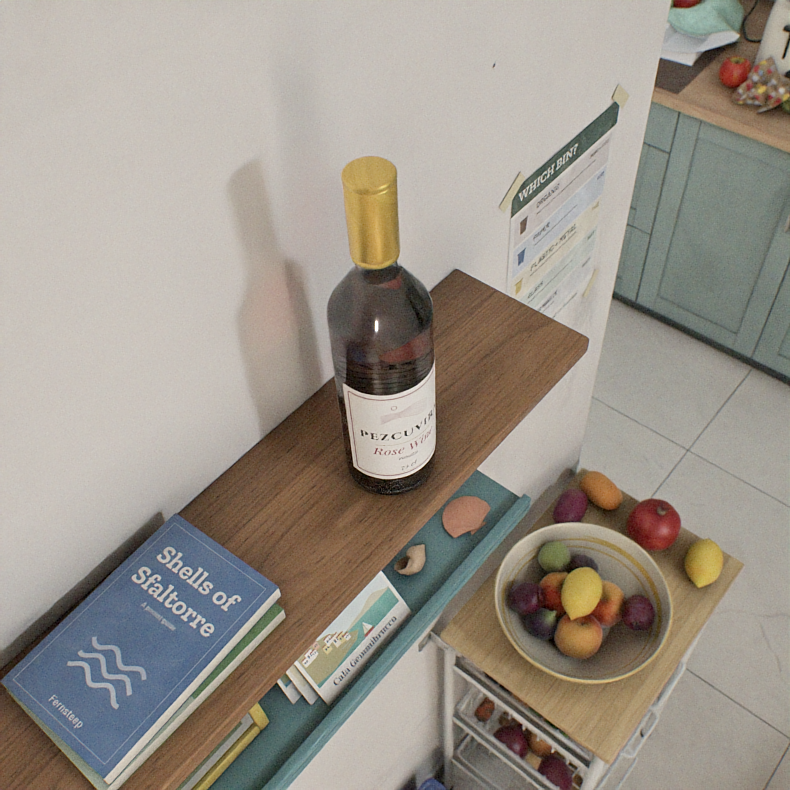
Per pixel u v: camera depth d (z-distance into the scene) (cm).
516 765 167.1
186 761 61.8
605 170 109.7
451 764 195.1
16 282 51.1
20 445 57.5
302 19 58.3
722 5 251.3
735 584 239.3
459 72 75.2
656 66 106.5
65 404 58.8
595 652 138.8
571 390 143.8
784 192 233.4
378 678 104.2
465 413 79.8
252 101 58.4
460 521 115.4
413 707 164.4
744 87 232.3
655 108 242.6
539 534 147.0
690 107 233.1
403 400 64.9
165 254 59.1
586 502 155.4
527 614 144.2
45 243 51.3
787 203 234.1
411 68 69.8
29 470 59.2
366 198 53.2
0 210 48.0
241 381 72.7
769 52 233.0
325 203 69.8
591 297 129.2
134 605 66.4
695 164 246.0
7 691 64.1
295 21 57.9
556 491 167.8
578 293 123.8
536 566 148.1
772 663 225.2
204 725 63.3
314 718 101.4
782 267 247.4
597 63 94.1
